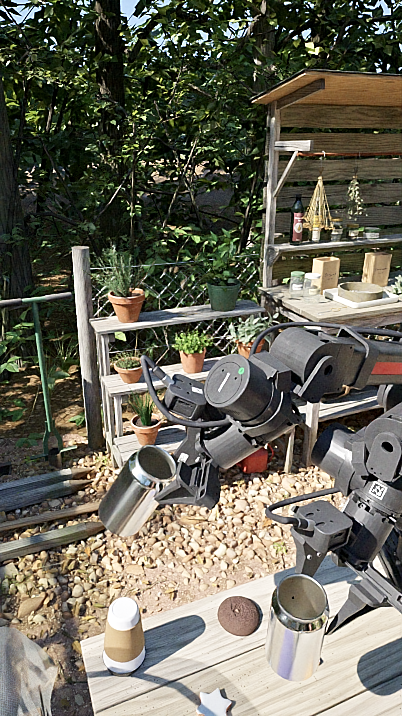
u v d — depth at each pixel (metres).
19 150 3.168
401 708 0.698
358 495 0.573
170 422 2.892
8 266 3.216
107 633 0.726
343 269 2.786
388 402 0.722
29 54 2.853
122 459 2.031
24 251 3.353
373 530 0.546
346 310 2.236
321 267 2.418
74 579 1.856
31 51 2.846
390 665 0.756
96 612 1.709
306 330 0.583
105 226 5.696
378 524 0.545
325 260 2.502
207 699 0.700
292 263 2.643
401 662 0.760
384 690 0.721
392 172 2.677
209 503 0.530
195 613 0.842
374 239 2.626
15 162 3.164
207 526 2.113
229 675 0.743
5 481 2.388
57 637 1.618
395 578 0.872
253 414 0.517
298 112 2.351
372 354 0.586
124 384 2.174
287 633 0.538
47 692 1.455
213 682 0.733
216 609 0.849
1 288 3.154
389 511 0.544
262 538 2.041
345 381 0.580
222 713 0.683
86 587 1.802
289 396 0.542
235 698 0.712
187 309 2.454
